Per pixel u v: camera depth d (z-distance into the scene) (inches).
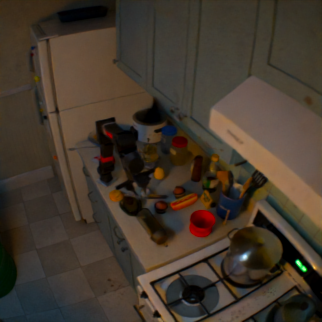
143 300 49.30
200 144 68.55
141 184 41.57
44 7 72.02
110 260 86.46
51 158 109.50
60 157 74.93
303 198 22.24
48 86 61.23
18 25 71.47
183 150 68.80
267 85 28.47
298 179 22.28
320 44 20.36
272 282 45.62
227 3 28.63
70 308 71.72
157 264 47.87
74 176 81.22
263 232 44.86
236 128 27.79
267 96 27.76
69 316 69.45
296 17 21.30
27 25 73.23
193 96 42.12
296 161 22.97
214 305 42.53
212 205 56.93
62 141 72.81
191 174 64.09
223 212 54.85
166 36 42.95
